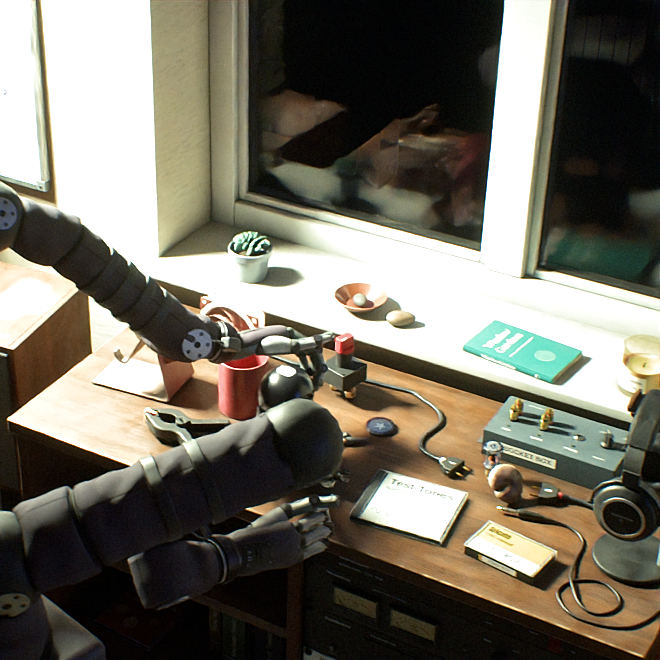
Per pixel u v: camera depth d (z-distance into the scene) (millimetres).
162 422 2341
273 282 2657
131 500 1570
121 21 2525
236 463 1586
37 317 2577
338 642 2265
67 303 2629
